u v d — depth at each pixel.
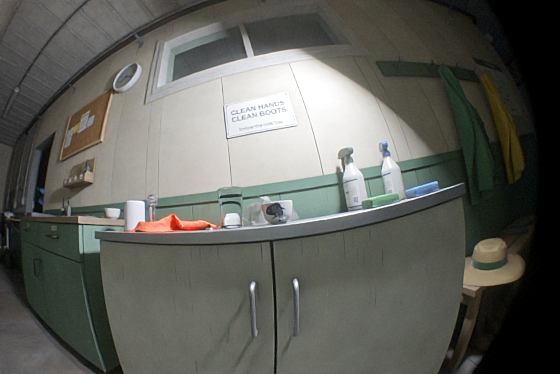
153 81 1.195
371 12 0.768
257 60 0.941
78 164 1.295
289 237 0.393
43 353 0.430
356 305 0.303
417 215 0.295
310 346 0.308
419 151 0.560
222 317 0.401
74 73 1.940
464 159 0.405
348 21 0.819
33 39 1.118
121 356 0.453
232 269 0.427
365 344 0.255
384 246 0.316
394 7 0.697
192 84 1.054
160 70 1.204
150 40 1.423
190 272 0.458
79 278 0.601
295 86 0.843
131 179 1.044
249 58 0.963
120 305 0.505
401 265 0.284
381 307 0.274
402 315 0.239
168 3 1.356
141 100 1.193
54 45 1.368
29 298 0.812
